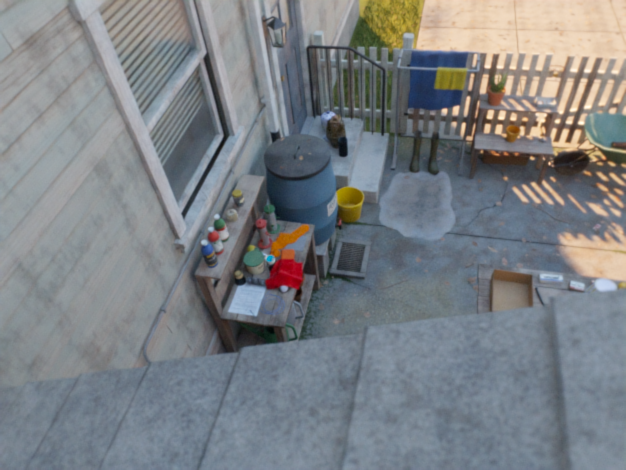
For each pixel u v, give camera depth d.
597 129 5.134
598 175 5.350
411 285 4.579
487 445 0.264
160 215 2.751
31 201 1.842
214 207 3.372
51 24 1.853
